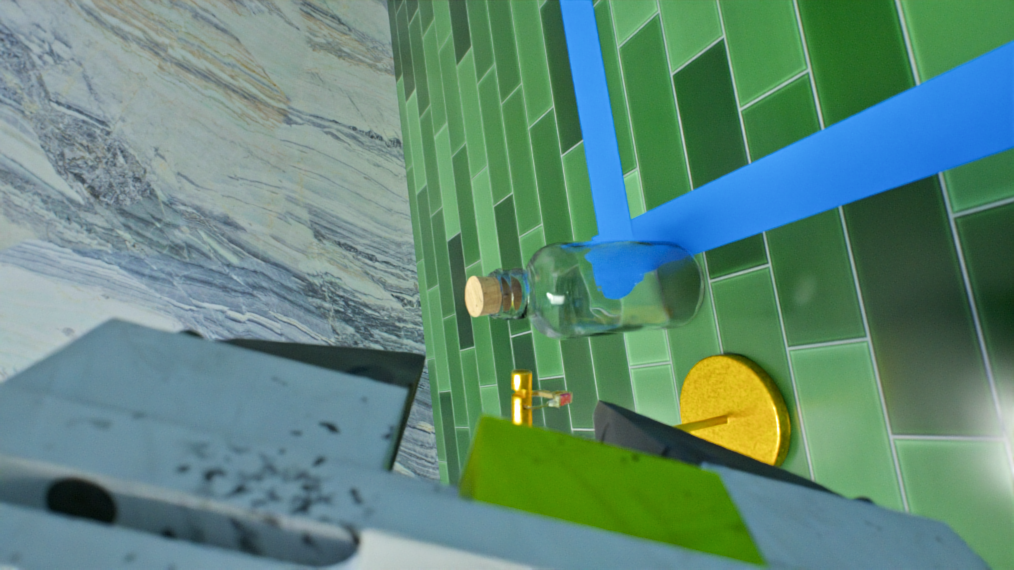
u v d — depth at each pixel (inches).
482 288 8.57
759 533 3.11
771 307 8.98
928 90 6.93
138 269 18.89
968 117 6.59
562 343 14.18
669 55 10.60
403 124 23.73
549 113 14.19
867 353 7.73
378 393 3.32
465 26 18.12
